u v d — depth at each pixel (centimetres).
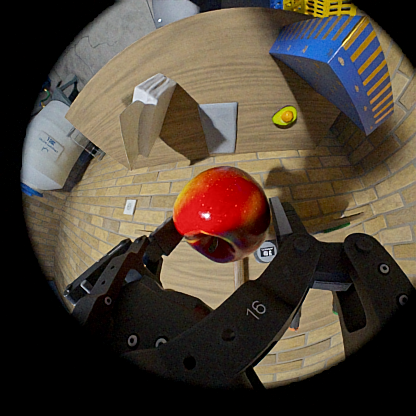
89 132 25.8
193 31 11.6
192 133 38.4
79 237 36.0
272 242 25.1
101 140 31.8
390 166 21.3
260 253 23.7
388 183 22.7
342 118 43.7
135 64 14.3
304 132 38.8
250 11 8.3
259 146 46.9
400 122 13.2
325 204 35.5
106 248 33.6
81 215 45.1
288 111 27.6
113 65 11.8
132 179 53.7
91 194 54.2
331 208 34.3
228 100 28.1
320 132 38.0
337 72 6.1
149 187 48.9
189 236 5.8
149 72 17.4
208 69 19.9
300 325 15.1
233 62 18.8
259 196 6.3
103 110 21.3
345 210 32.9
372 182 31.2
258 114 32.6
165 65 17.1
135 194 48.2
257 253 24.0
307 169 44.3
